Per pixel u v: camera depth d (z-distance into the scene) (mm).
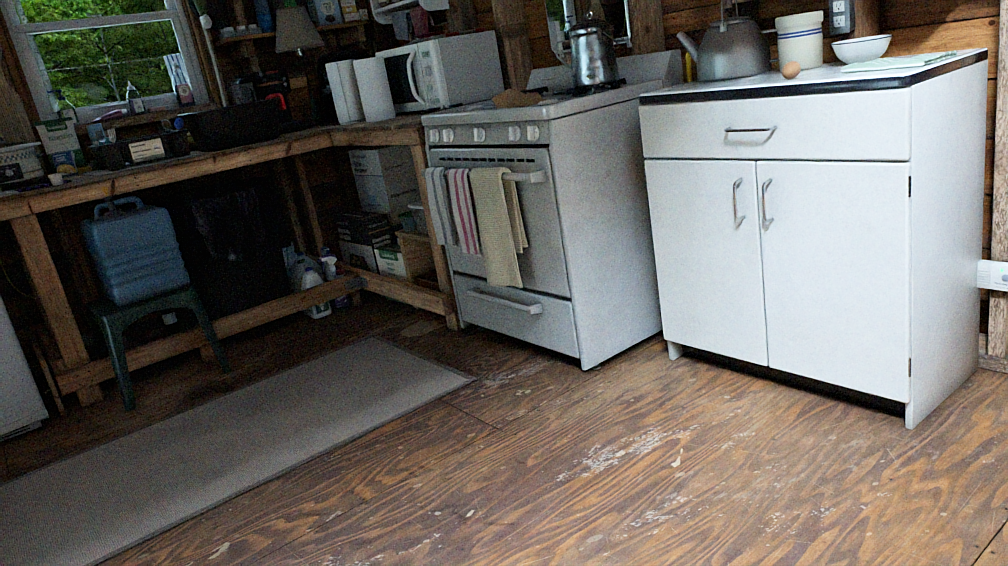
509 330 2712
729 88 1926
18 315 3444
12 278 3408
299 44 3574
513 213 2399
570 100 2218
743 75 2131
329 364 2922
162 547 1897
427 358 2811
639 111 2195
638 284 2522
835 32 2052
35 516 2150
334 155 4313
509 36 3287
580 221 2308
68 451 2557
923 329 1800
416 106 3299
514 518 1766
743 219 2021
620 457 1944
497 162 2437
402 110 3409
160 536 1947
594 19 2390
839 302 1869
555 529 1700
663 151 2170
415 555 1694
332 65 3356
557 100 2366
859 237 1771
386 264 3536
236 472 2202
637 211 2467
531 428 2171
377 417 2399
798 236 1902
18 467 2500
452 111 2792
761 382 2207
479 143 2500
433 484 1969
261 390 2782
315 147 3384
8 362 2642
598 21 2383
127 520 2043
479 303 2822
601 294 2414
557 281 2383
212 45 3671
